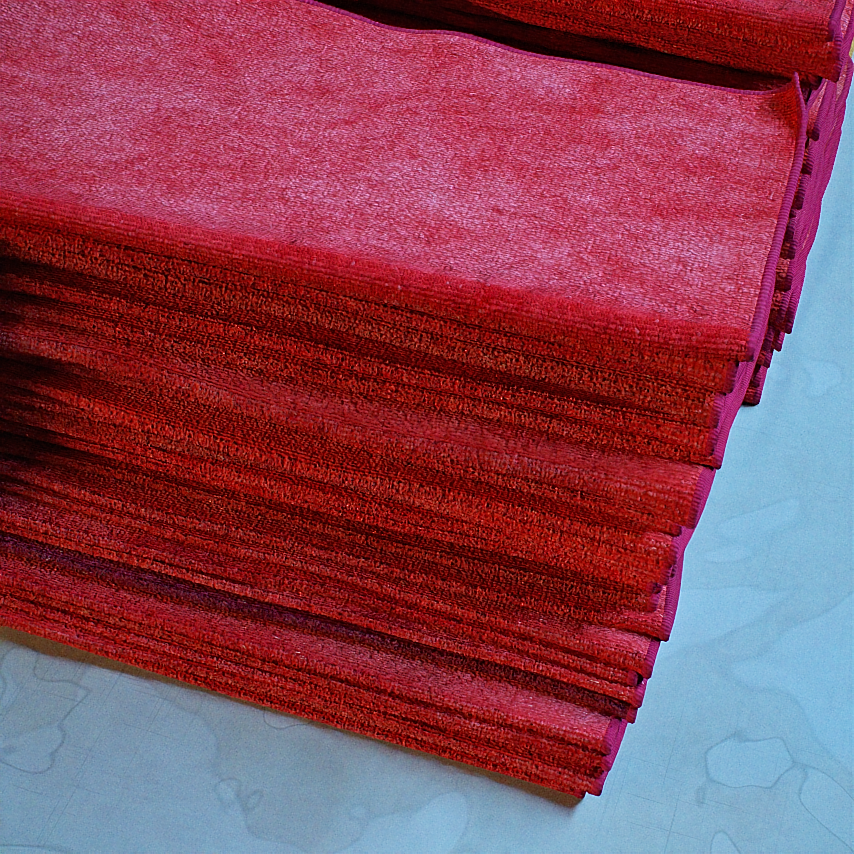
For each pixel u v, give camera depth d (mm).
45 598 815
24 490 817
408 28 869
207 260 690
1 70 782
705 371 650
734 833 764
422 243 695
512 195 722
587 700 761
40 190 712
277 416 724
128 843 755
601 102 780
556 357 677
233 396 728
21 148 739
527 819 768
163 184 721
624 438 693
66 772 782
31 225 725
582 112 773
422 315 690
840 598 865
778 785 783
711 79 830
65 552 816
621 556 724
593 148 751
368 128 758
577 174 735
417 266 678
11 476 816
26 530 816
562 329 657
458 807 772
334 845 756
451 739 775
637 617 752
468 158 742
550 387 699
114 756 788
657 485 680
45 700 811
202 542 795
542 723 753
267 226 699
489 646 769
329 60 801
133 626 806
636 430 688
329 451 752
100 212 697
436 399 711
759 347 759
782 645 842
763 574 876
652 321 651
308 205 712
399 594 774
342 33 816
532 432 706
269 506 791
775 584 871
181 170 729
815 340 1008
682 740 800
